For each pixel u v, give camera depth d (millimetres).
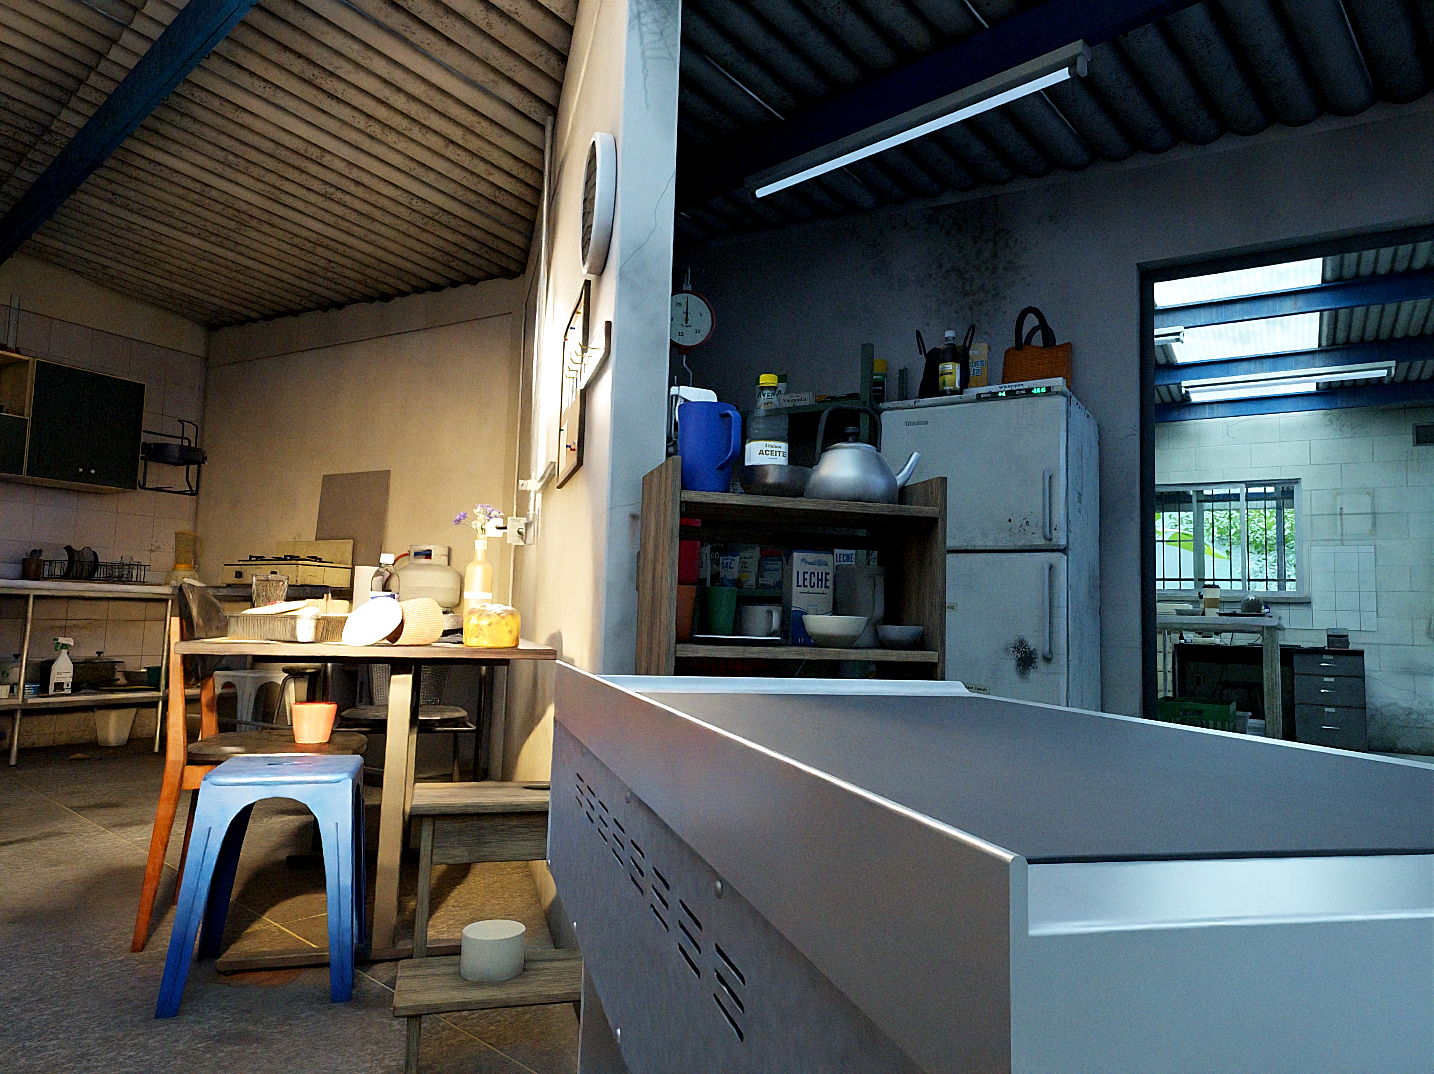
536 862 2819
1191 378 6972
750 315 4129
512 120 3545
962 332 3632
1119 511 3286
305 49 3279
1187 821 433
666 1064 547
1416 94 2953
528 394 4261
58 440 5192
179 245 5007
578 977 1484
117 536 5739
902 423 3072
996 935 232
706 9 2881
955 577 2936
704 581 2088
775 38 2989
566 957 1569
